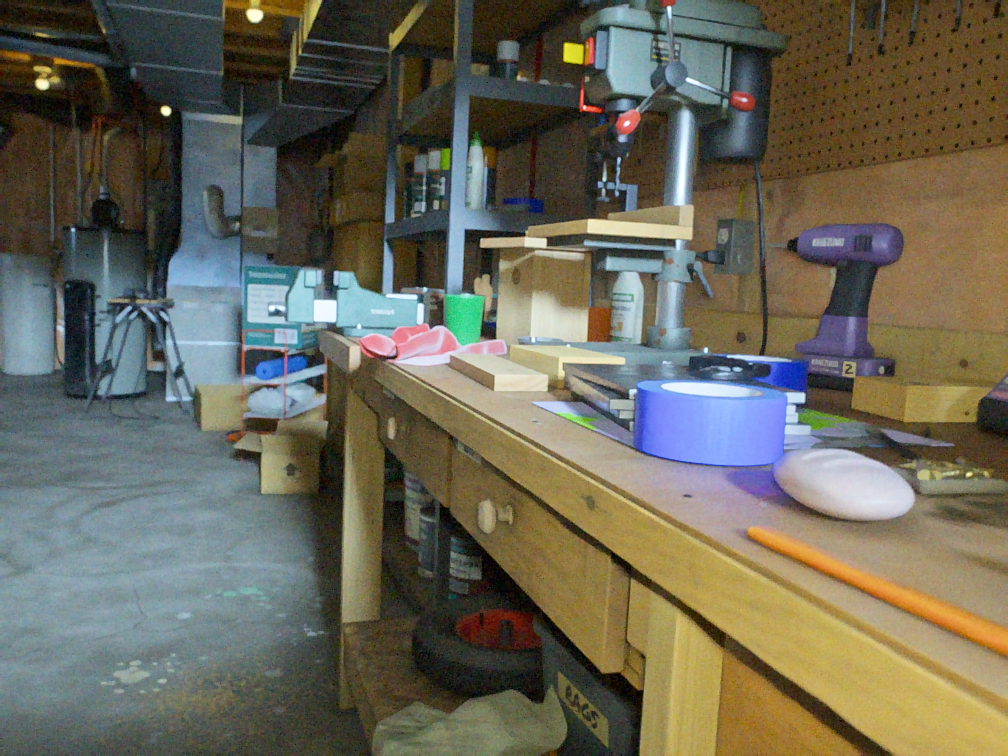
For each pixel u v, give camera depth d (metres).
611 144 1.341
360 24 4.036
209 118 6.436
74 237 6.278
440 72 3.974
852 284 1.166
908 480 0.572
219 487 4.028
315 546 3.233
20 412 5.722
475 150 2.215
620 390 0.775
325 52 4.590
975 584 0.391
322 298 4.710
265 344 4.423
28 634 2.357
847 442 0.747
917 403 0.900
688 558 0.463
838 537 0.457
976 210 1.170
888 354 1.219
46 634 2.363
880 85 1.263
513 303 1.678
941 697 0.301
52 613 2.505
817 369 1.190
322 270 4.679
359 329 1.724
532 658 1.650
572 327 1.672
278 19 5.203
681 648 0.558
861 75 1.301
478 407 0.858
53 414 5.707
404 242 4.201
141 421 5.608
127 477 4.132
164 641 2.356
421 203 2.675
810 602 0.371
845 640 0.347
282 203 8.546
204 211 6.295
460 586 2.383
